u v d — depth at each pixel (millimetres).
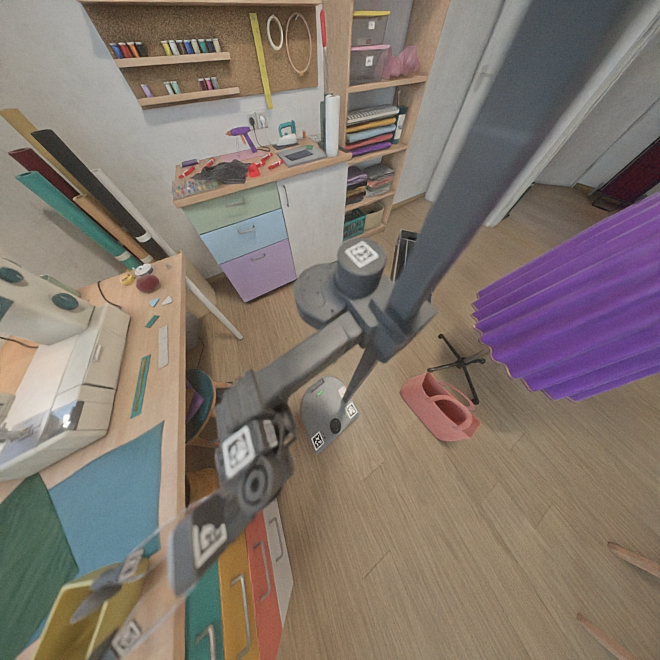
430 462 951
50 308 429
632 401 1074
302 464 965
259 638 454
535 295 596
